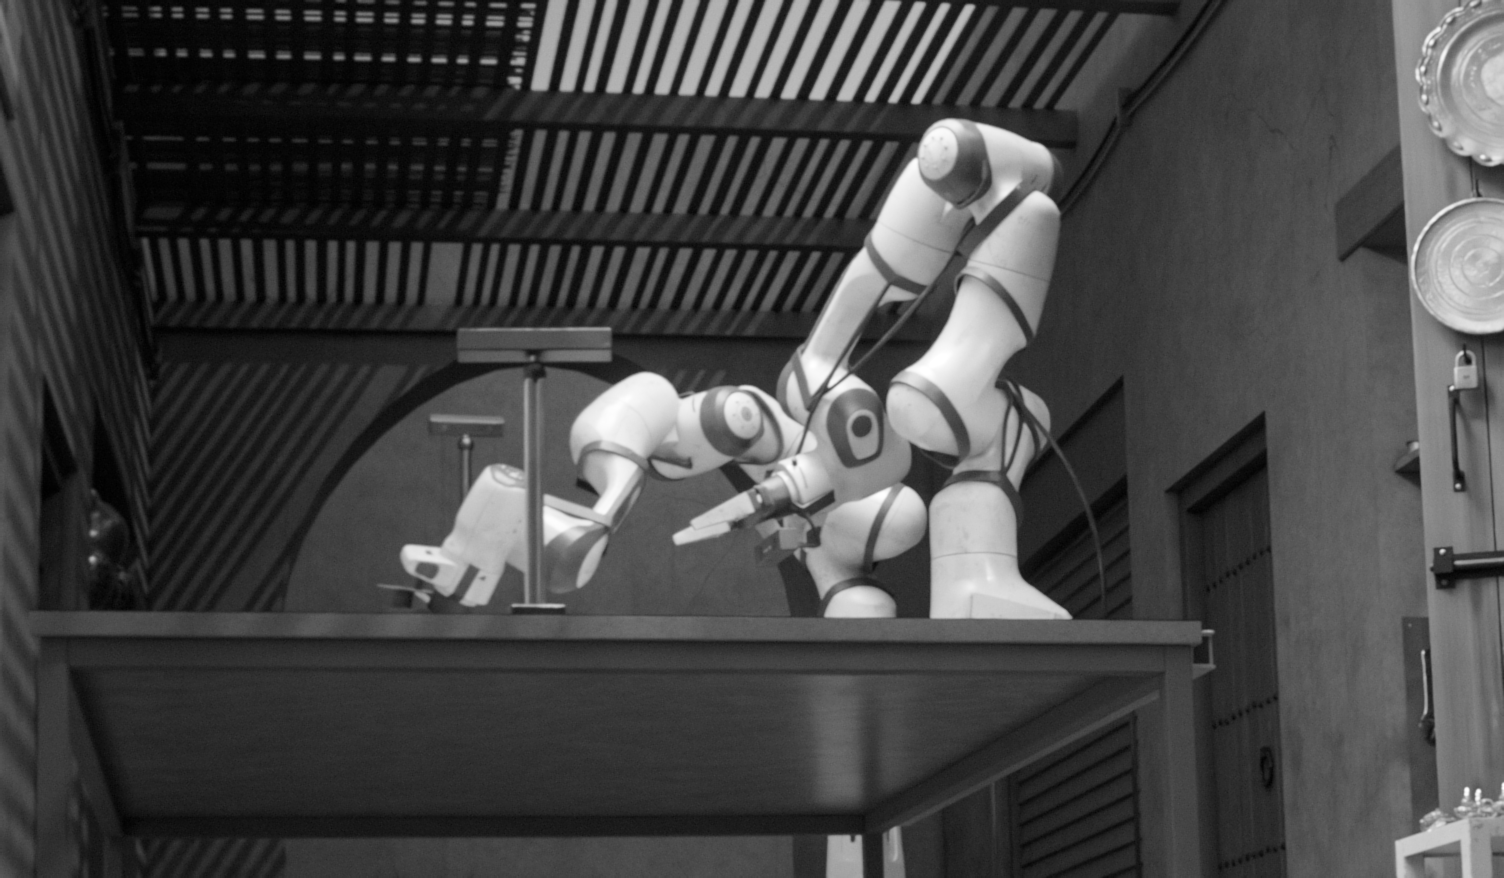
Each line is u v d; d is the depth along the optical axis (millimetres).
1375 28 7144
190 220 10335
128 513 10351
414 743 4061
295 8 8664
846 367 4252
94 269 8587
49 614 3138
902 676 3672
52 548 8048
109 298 9198
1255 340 8060
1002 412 4003
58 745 3129
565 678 3574
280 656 3217
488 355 3370
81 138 8009
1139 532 9186
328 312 11658
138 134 9627
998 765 4302
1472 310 4761
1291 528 7762
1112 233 9508
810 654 3398
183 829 4787
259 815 4804
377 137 9832
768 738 4159
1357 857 7267
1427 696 7086
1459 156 4831
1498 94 4808
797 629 3387
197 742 3966
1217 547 8712
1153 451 9035
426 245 11037
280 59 9099
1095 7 8762
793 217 10941
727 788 4695
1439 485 4759
